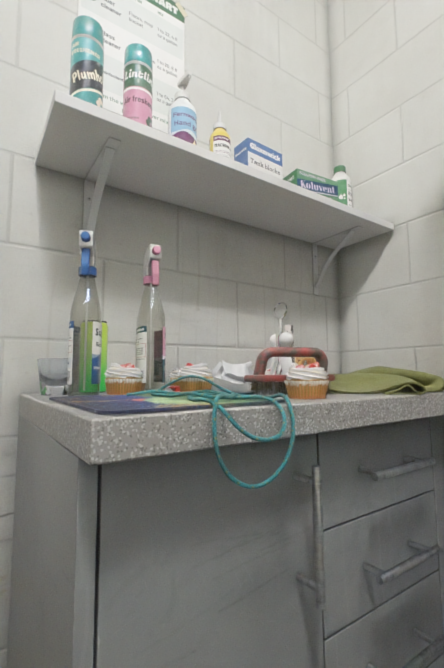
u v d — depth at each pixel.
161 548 0.385
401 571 0.546
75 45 0.749
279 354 0.633
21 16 0.846
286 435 0.445
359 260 1.344
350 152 1.401
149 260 0.751
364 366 1.304
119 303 0.918
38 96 0.852
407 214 1.202
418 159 1.181
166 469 0.396
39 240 0.826
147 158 0.810
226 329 1.097
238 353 1.114
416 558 0.575
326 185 1.107
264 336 1.179
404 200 1.213
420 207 1.167
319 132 1.432
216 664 0.409
